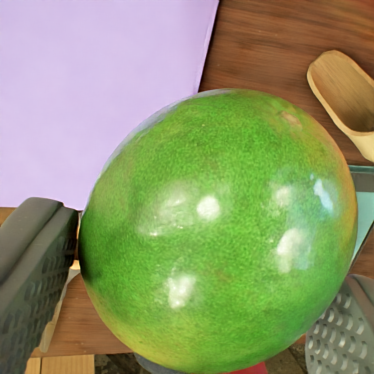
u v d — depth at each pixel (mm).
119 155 90
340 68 388
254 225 76
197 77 364
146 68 353
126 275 83
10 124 361
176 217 77
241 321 80
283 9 355
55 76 345
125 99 365
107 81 354
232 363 89
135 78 356
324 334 103
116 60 345
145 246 80
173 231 77
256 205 76
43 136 372
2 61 332
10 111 355
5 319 65
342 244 85
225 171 76
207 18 338
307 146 82
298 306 83
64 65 341
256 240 76
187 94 371
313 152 82
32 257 78
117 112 370
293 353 1468
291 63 382
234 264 76
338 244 84
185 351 86
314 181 80
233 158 77
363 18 370
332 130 430
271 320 82
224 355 86
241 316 80
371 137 394
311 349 108
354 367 86
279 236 77
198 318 80
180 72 359
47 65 339
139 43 341
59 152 383
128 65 349
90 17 324
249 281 77
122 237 82
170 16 333
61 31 326
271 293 79
